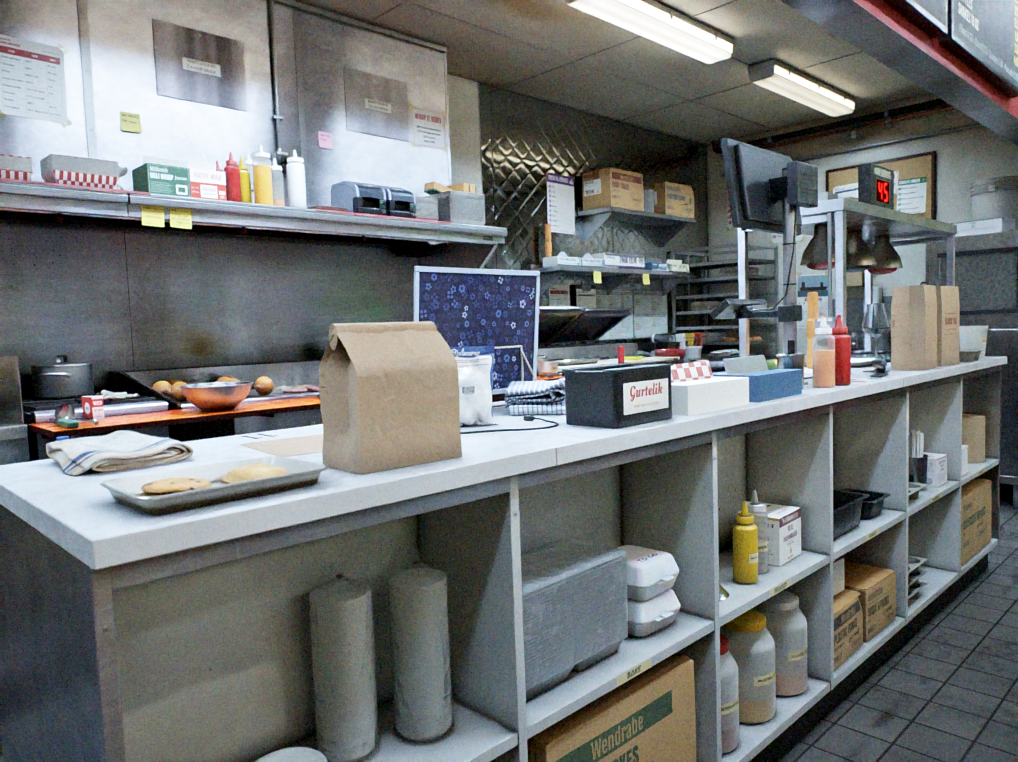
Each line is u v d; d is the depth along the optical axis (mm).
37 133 2723
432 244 4386
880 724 2103
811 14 2053
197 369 3324
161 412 2555
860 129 5532
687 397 1565
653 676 1521
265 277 3665
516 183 4855
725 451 2129
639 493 1750
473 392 1510
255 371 3514
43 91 2731
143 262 3268
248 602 1140
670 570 1597
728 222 6353
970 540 3083
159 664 1050
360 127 3673
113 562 755
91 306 3130
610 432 1363
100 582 766
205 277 3460
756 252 6194
